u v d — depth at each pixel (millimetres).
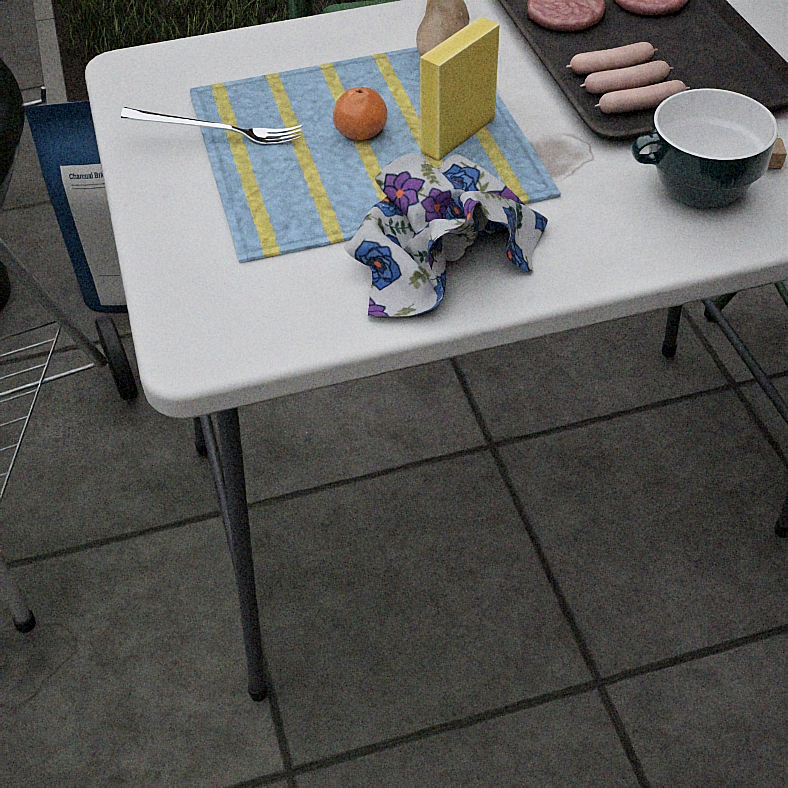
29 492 1790
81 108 1806
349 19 1372
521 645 1582
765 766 1454
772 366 1931
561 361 1952
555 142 1190
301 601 1640
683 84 1216
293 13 1836
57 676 1569
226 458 1132
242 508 1198
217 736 1503
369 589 1651
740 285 1064
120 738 1504
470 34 1115
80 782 1465
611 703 1519
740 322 2005
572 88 1252
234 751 1488
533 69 1286
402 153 1176
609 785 1443
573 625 1601
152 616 1630
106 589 1663
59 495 1784
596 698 1525
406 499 1760
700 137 1139
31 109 1795
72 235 1928
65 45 2695
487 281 1046
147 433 1866
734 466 1787
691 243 1074
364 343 995
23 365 1981
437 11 1261
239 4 2805
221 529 1731
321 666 1568
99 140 1218
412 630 1603
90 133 1830
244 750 1488
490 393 1906
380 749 1484
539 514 1734
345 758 1477
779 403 1576
